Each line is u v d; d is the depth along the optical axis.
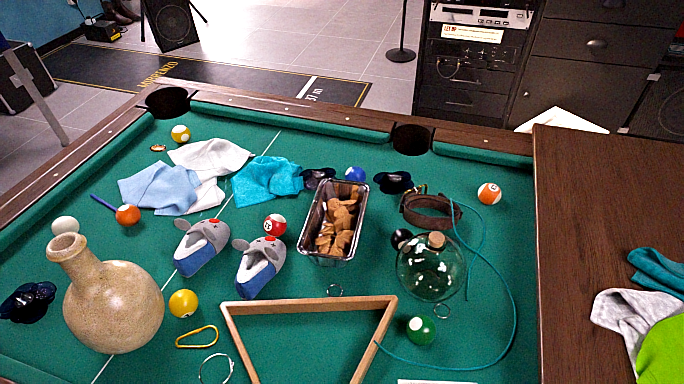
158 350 0.674
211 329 0.699
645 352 0.563
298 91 2.799
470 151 0.980
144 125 1.127
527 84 2.072
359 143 1.077
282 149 1.068
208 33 3.610
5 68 2.571
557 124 2.023
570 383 0.550
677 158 0.887
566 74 1.977
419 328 0.638
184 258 0.747
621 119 2.040
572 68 1.948
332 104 1.150
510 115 2.221
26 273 0.798
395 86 2.817
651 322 0.589
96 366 0.658
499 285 0.745
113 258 0.819
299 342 0.677
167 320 0.714
